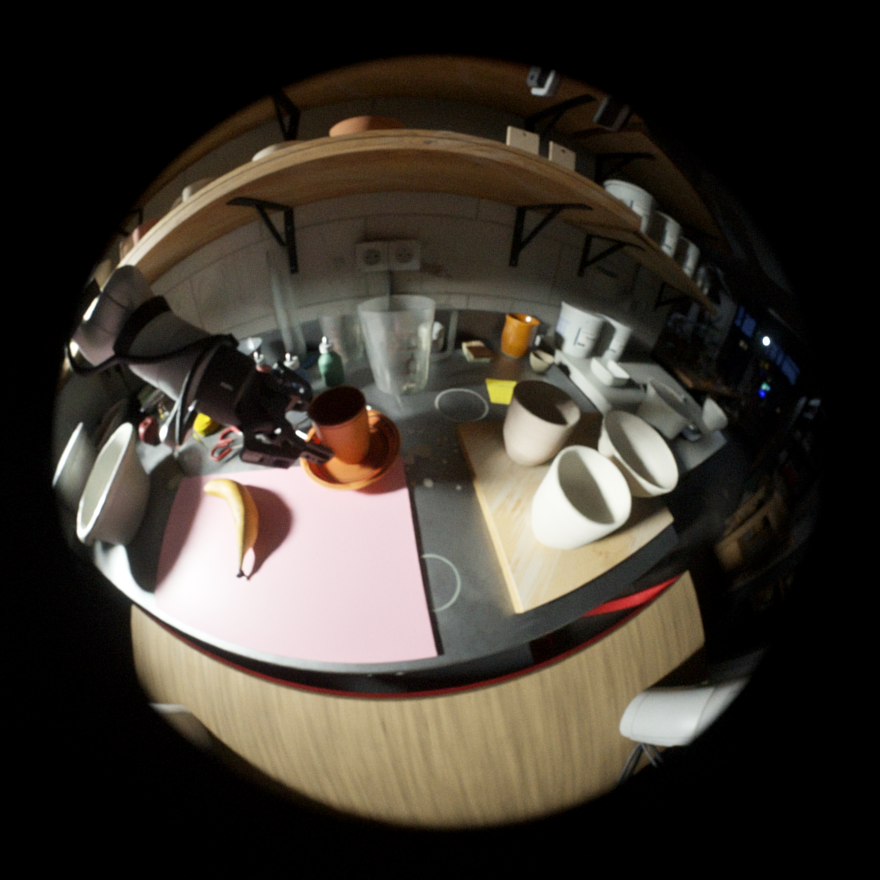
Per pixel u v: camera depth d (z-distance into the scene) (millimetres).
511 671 505
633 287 486
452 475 294
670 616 175
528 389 275
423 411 372
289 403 233
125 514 108
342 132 81
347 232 339
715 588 635
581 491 223
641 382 518
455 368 471
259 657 116
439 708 142
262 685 115
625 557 199
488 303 538
